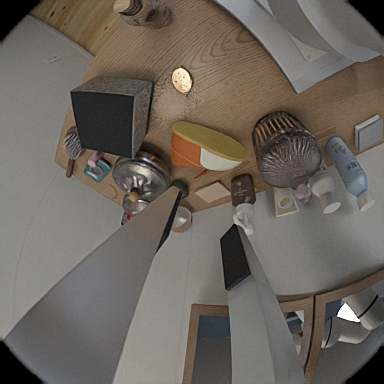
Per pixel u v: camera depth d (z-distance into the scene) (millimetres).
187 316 296
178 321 299
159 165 265
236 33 112
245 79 166
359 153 203
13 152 233
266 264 266
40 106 326
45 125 354
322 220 229
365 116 132
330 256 184
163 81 179
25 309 125
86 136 177
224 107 208
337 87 124
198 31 116
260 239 305
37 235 276
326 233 211
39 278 228
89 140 184
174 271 406
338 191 226
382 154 148
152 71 166
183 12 92
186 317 295
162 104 210
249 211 268
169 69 164
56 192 371
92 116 151
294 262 230
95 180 366
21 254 205
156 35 121
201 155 222
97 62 142
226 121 227
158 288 404
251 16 82
